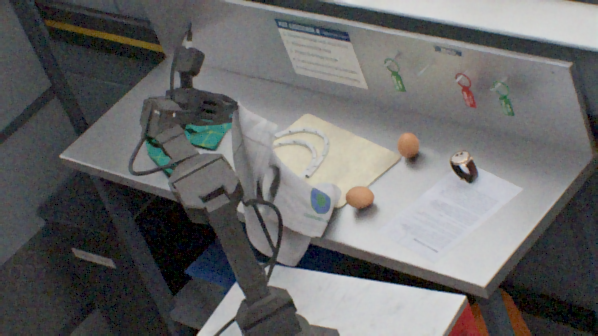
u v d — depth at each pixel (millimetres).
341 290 3010
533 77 3092
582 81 3085
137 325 4316
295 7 3518
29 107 4362
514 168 3181
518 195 3116
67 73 4402
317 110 3544
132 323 4326
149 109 2849
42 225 4487
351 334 2911
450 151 3286
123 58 4150
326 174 3352
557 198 3075
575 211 3200
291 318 2813
